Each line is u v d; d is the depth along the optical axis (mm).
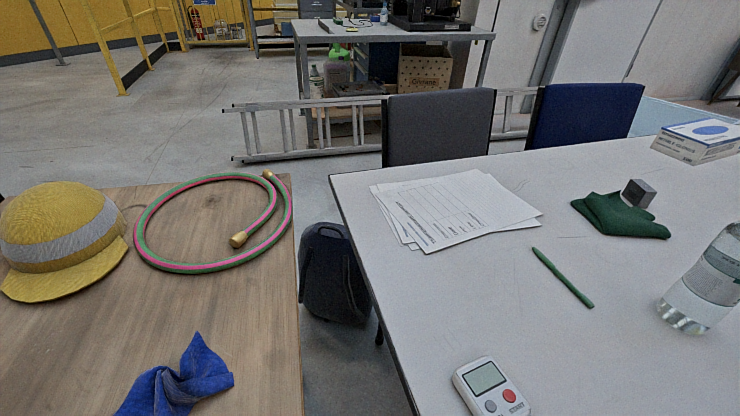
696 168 884
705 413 390
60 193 543
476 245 615
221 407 381
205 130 2718
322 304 1233
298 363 425
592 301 518
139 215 660
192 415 374
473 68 2849
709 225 684
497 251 604
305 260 1083
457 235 630
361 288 1140
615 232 639
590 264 583
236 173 769
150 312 481
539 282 547
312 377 1123
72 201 543
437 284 537
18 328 454
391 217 672
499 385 391
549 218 688
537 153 931
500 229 649
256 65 4449
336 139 2646
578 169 862
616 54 2958
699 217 705
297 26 2342
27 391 389
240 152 2424
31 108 3005
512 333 469
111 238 580
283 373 415
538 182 804
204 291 514
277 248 595
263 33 6428
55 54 4458
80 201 551
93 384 398
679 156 917
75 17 4511
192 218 657
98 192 605
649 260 595
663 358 444
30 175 2098
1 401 380
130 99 3262
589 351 450
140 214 663
